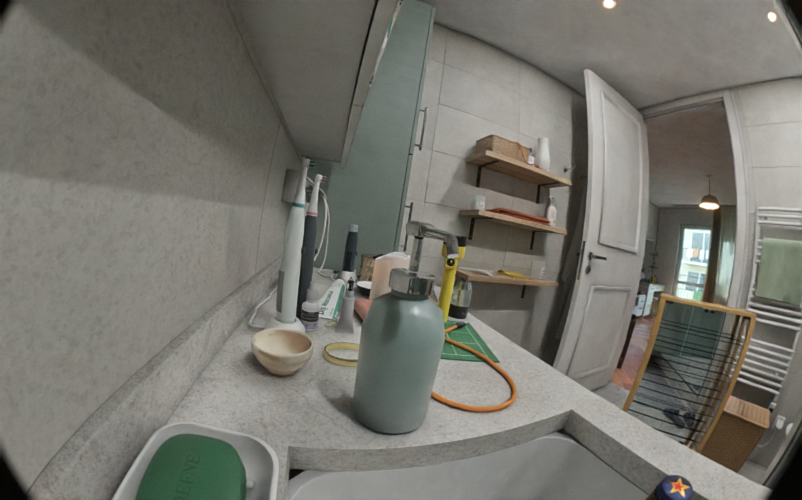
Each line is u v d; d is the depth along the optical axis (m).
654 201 4.212
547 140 1.500
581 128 1.768
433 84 1.436
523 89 1.600
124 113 0.087
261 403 0.192
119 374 0.093
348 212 0.959
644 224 1.619
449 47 1.445
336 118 0.454
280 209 0.625
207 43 0.144
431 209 1.477
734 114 0.688
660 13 0.622
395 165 0.991
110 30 0.050
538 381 0.298
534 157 1.644
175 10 0.090
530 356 0.382
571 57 1.364
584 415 0.211
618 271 1.481
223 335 0.269
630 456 0.133
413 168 1.437
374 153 0.968
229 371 0.223
